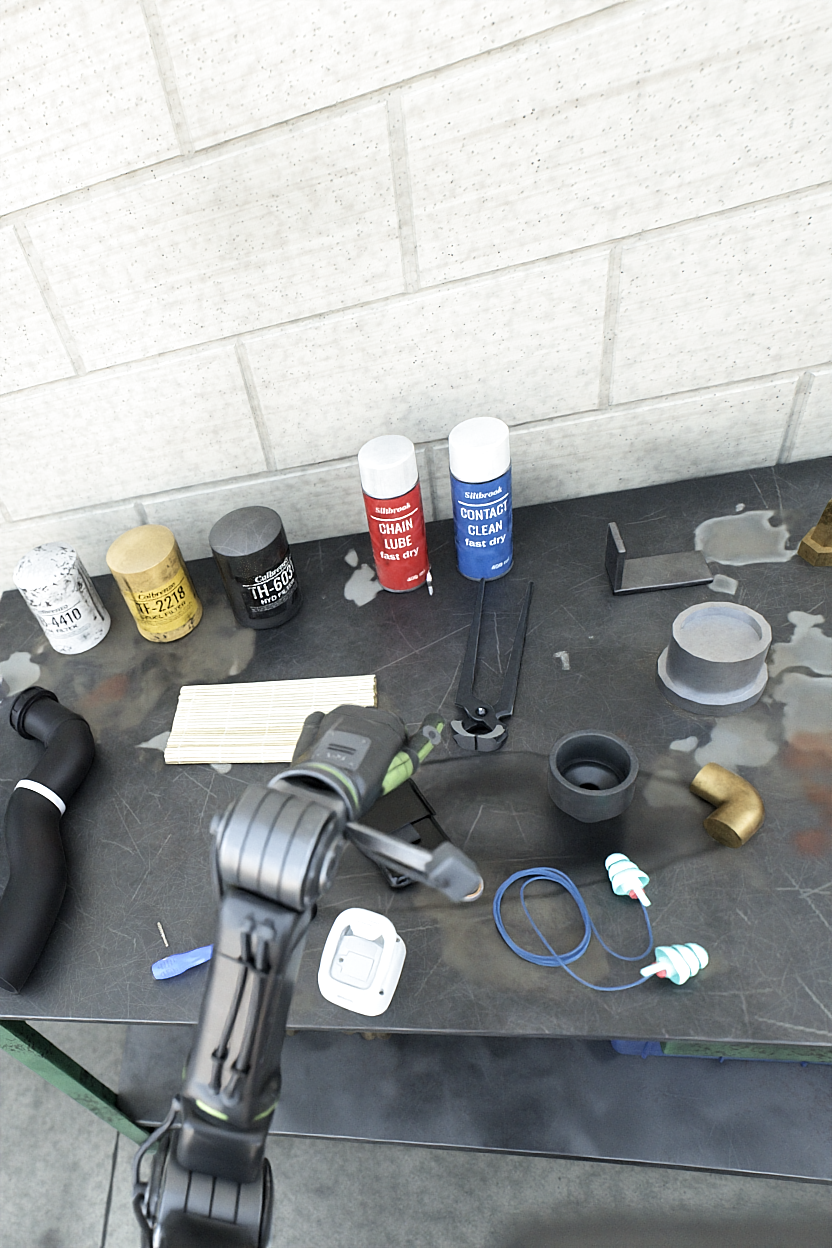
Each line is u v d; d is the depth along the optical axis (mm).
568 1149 1177
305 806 502
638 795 788
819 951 659
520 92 750
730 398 941
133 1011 820
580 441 1009
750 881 708
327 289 912
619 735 834
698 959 666
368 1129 1277
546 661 920
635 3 699
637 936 710
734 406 947
